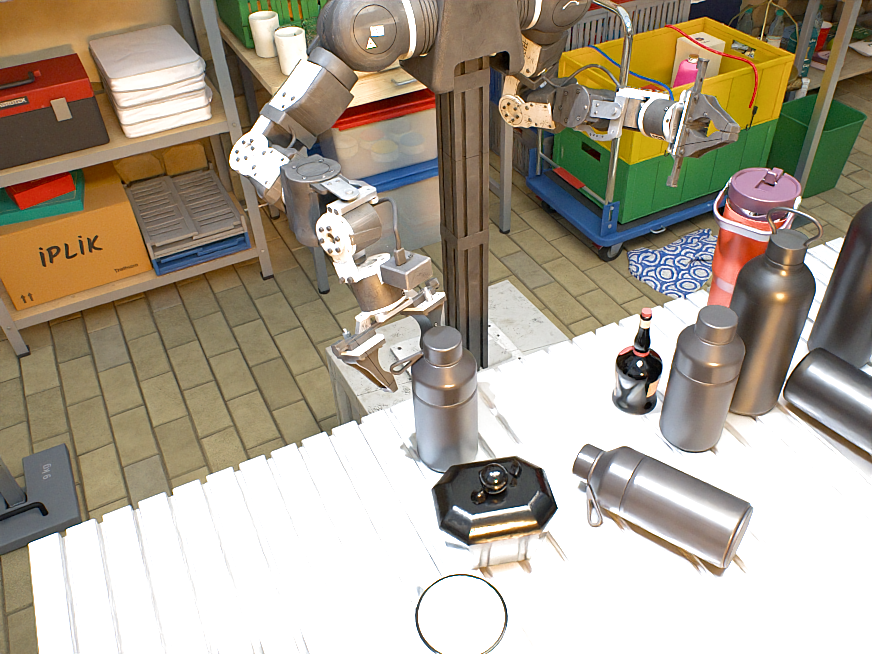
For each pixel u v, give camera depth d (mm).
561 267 2565
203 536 938
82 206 2219
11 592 1729
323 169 916
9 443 2067
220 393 2187
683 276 2498
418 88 2232
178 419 2111
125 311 2477
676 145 1075
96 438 2070
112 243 2308
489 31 1061
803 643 810
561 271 2549
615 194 2454
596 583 871
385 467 1023
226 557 929
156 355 2311
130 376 2246
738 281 961
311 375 2221
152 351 2326
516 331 1617
